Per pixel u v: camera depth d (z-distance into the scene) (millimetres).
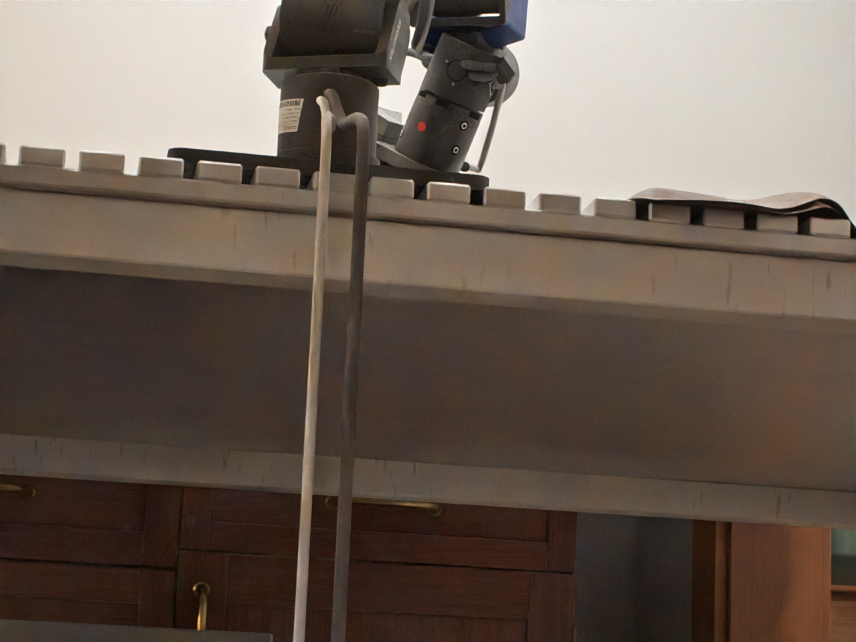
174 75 2396
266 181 1254
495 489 2318
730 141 2505
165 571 2538
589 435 2071
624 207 1292
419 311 1530
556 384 1800
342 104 1289
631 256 1297
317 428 2103
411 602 2582
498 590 2604
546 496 2327
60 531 2525
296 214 1264
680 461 2219
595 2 2509
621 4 2514
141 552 2537
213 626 2535
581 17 2501
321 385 1856
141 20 2402
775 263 1314
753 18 2542
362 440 2170
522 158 2453
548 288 1283
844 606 3465
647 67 2504
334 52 1326
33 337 1693
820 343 1580
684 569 2857
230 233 1254
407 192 1269
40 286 1502
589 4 2507
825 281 1317
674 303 1296
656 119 2493
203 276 1270
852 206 2517
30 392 1962
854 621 3463
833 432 1987
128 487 2558
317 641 2561
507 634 2603
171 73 2396
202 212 1253
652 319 1522
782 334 1554
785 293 1311
